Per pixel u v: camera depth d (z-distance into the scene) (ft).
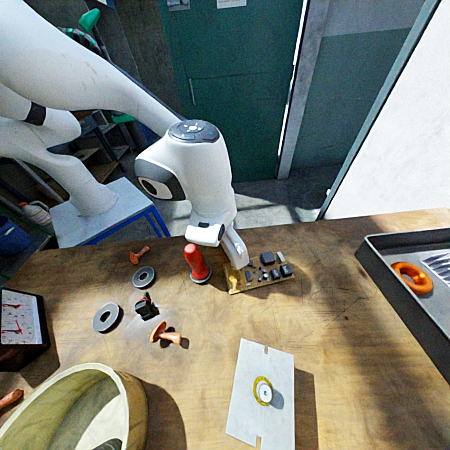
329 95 5.633
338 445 0.722
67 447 0.765
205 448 0.742
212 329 1.064
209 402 0.840
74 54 0.734
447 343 0.797
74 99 0.825
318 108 5.901
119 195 2.634
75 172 1.956
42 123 1.516
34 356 1.012
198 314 1.132
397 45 4.843
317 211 5.603
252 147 6.103
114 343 1.050
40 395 0.715
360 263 1.293
